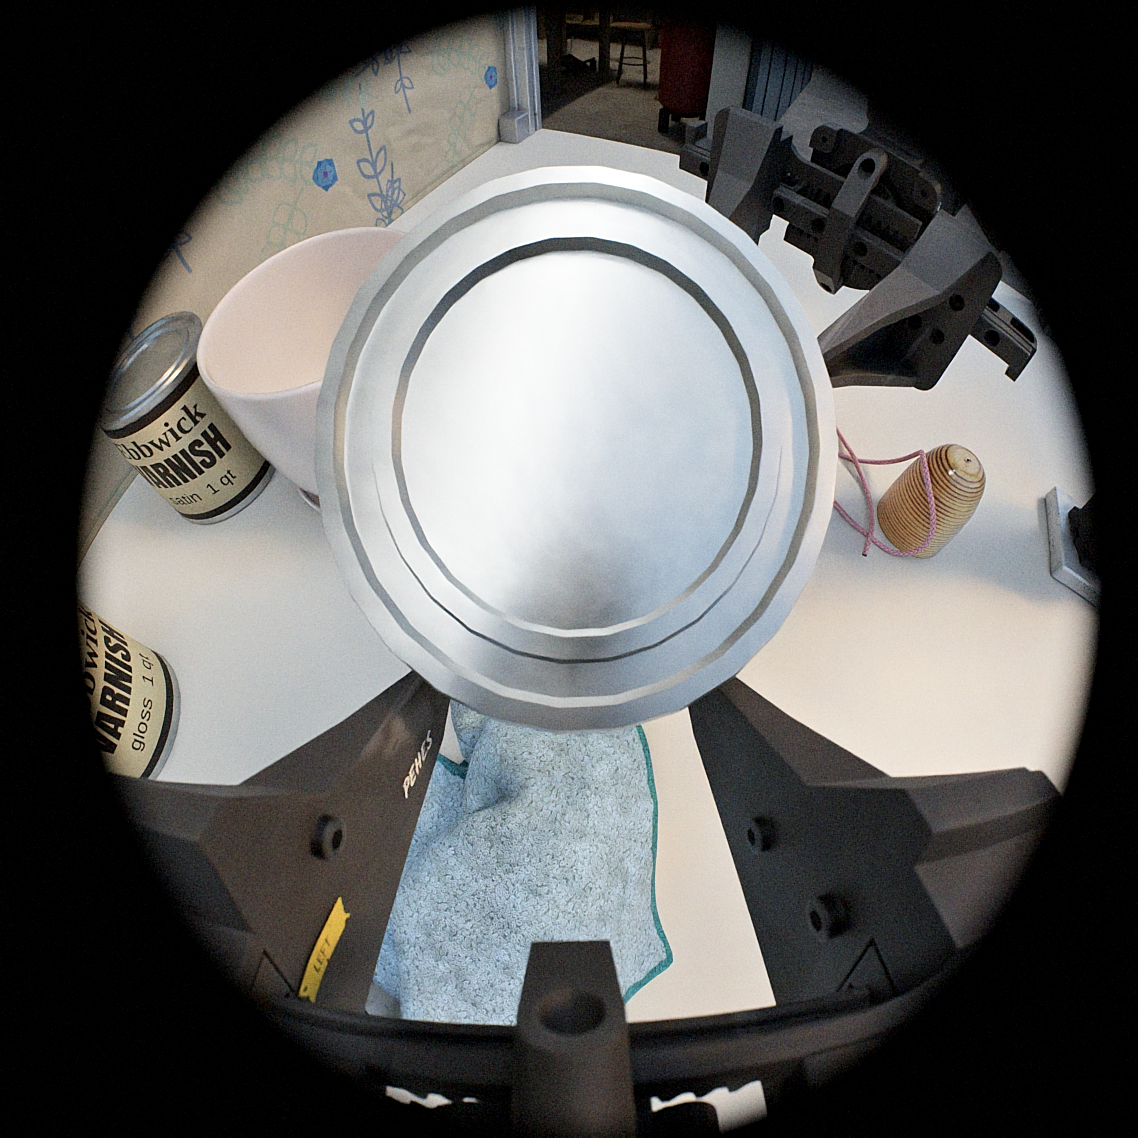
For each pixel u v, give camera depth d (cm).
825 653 31.3
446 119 57.0
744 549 8.8
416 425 9.1
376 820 8.2
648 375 9.2
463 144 62.1
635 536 9.1
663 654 8.9
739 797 9.4
